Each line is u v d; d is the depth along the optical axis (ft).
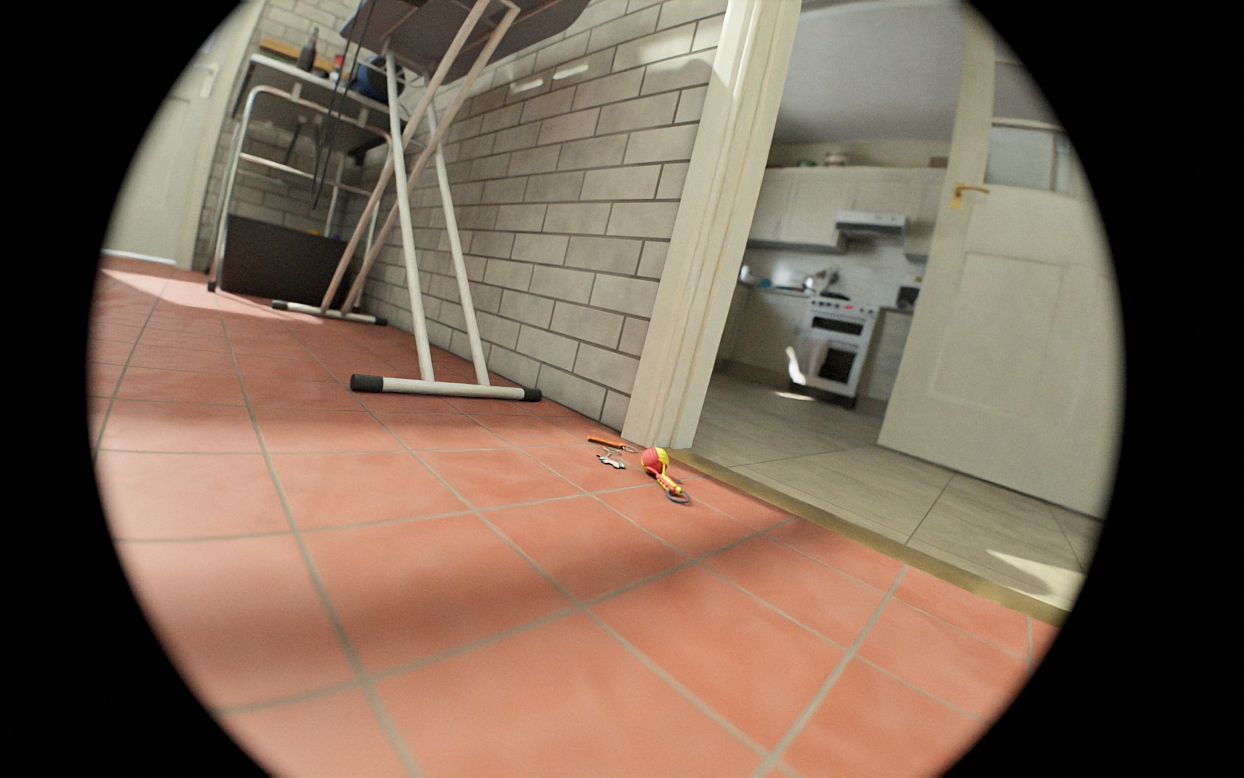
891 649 1.105
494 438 2.126
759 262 16.367
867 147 13.972
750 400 7.540
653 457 2.118
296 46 6.351
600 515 1.567
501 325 3.885
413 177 3.830
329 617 0.782
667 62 2.849
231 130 6.097
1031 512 3.496
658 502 1.828
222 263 4.683
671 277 2.618
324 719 0.576
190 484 1.038
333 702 0.611
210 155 5.949
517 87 4.086
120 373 1.550
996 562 1.983
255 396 1.810
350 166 7.517
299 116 5.691
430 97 3.295
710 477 2.375
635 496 1.832
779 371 13.662
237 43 5.678
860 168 13.147
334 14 6.570
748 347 14.447
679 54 2.785
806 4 8.888
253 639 0.668
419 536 1.150
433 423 2.118
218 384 1.815
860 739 0.767
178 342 2.253
